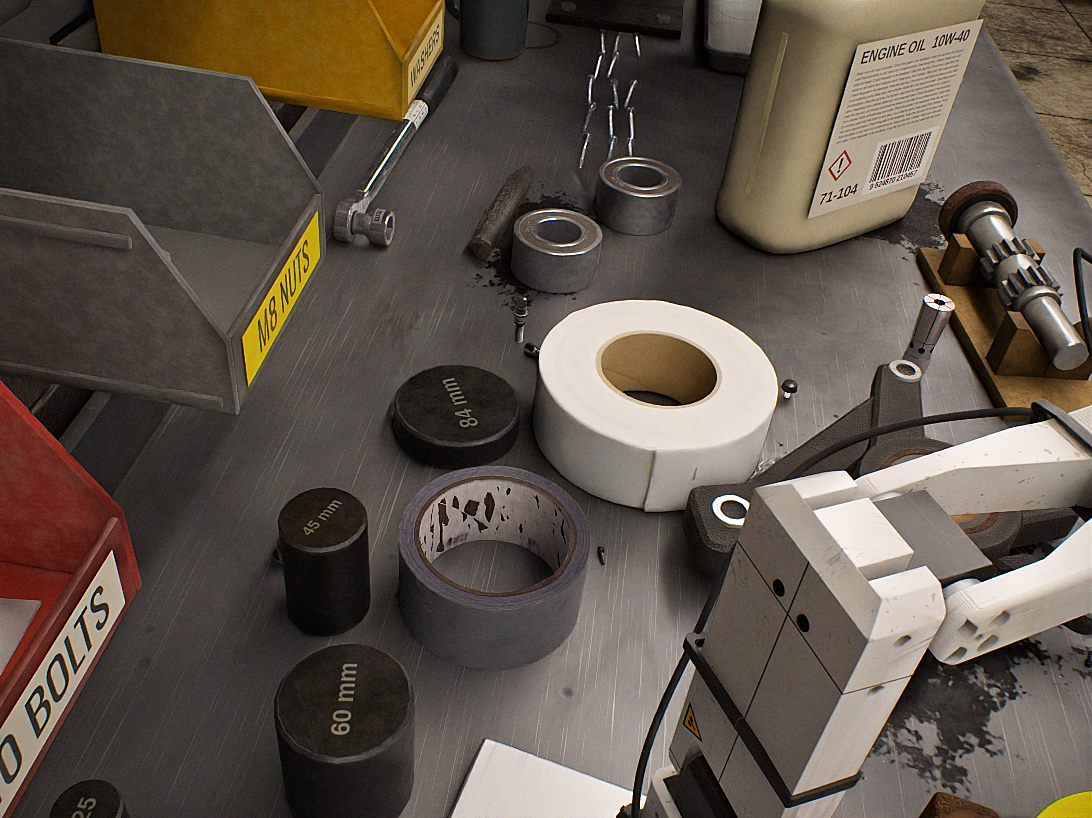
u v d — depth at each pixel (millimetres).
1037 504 298
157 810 463
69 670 252
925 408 737
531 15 1282
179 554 576
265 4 499
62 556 281
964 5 799
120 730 491
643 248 874
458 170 953
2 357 344
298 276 389
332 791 429
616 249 869
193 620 543
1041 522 610
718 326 700
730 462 623
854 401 736
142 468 625
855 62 764
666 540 616
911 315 829
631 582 589
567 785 473
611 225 892
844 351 782
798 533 256
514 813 460
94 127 399
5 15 448
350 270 810
